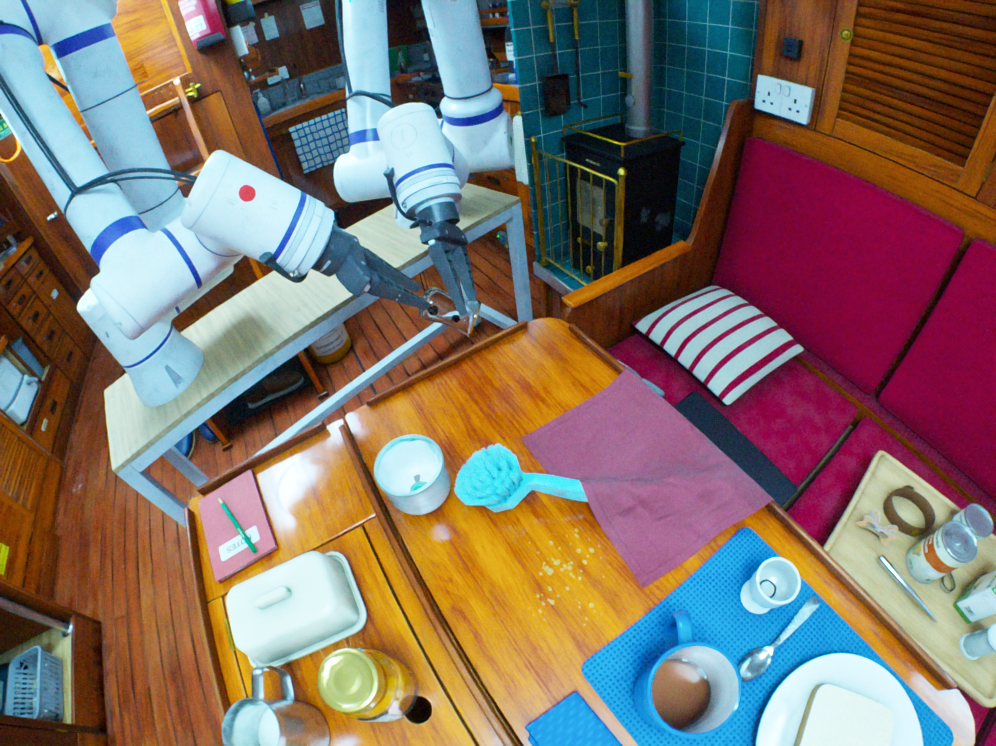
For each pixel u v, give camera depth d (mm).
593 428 587
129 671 966
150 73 989
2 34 301
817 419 854
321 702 374
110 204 407
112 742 798
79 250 1148
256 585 419
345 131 2334
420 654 409
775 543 433
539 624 420
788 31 683
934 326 657
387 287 549
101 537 1338
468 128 964
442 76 883
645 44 839
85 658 918
